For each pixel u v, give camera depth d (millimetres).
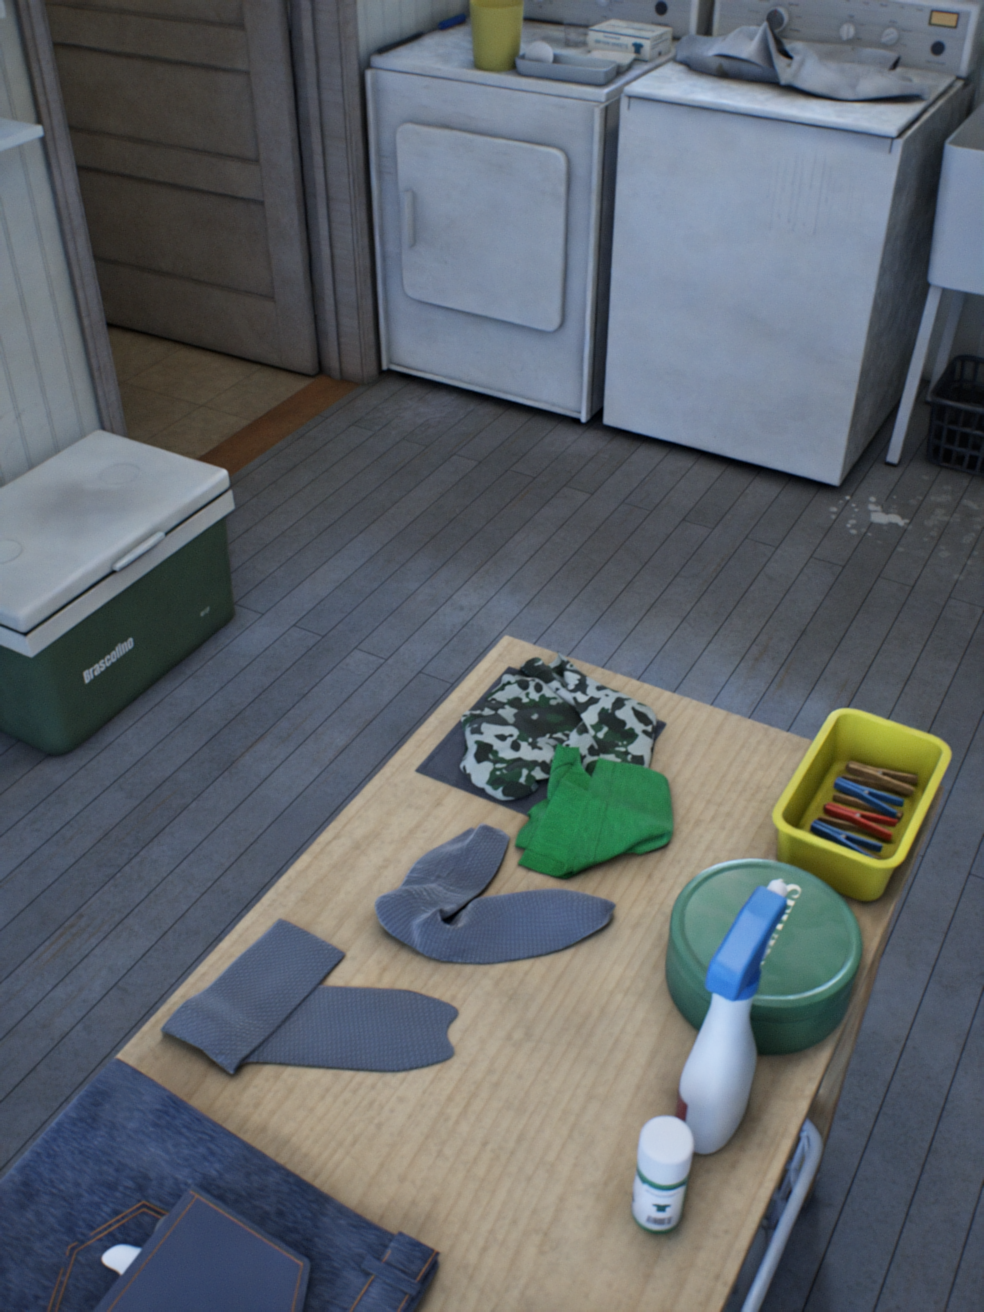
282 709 2733
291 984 1192
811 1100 1111
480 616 2991
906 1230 1843
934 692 2780
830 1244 1827
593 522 3305
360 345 3830
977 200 3018
